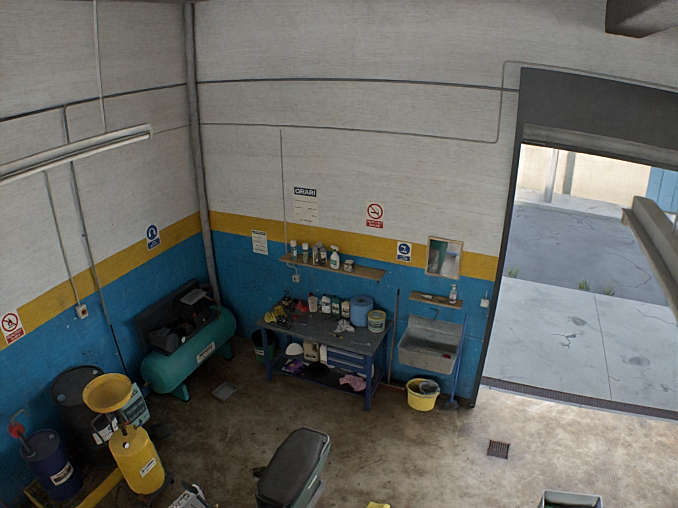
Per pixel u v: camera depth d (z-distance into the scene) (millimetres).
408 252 4422
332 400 4874
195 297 4905
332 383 4877
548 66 3174
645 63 2823
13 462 3070
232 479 3806
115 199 3985
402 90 3786
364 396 4682
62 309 3551
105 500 3382
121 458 3138
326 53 3911
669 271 688
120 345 4324
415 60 3625
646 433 4050
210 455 4061
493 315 4171
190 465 3917
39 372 3337
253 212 5011
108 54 3474
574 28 2965
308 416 4635
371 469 3972
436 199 4081
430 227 4220
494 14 3189
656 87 2859
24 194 2998
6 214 2864
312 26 3846
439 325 4614
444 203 4065
